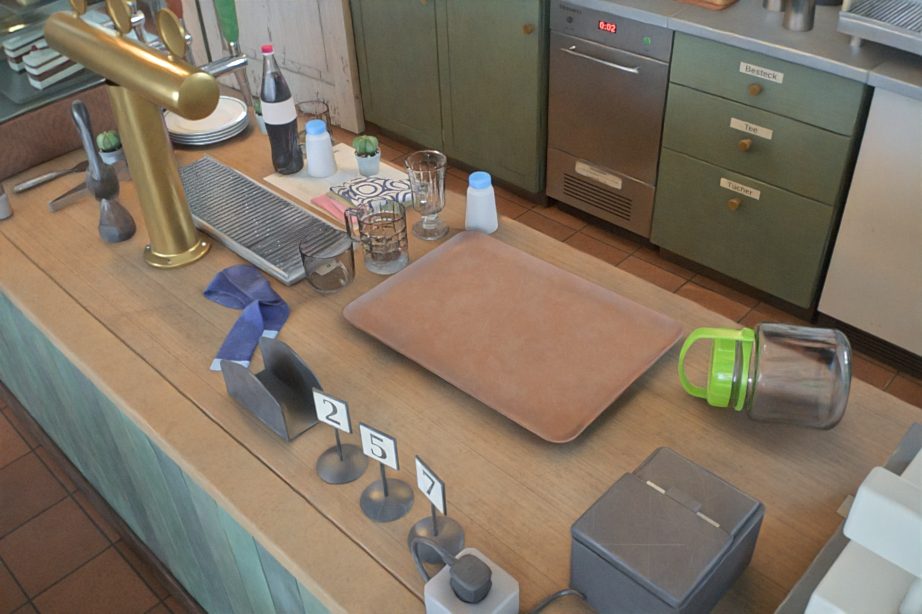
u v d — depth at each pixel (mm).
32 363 1977
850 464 1120
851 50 2250
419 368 1298
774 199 2548
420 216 1641
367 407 1237
